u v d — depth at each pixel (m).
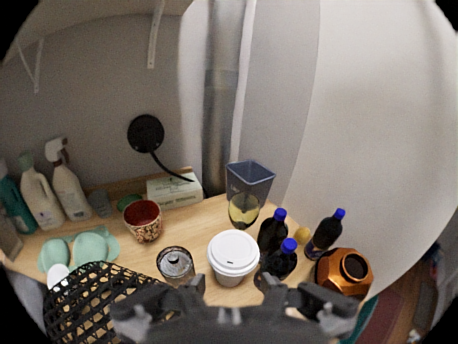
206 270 0.301
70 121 0.270
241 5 0.303
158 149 0.484
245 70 0.526
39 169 0.225
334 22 0.222
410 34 0.084
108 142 0.374
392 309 0.447
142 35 0.290
